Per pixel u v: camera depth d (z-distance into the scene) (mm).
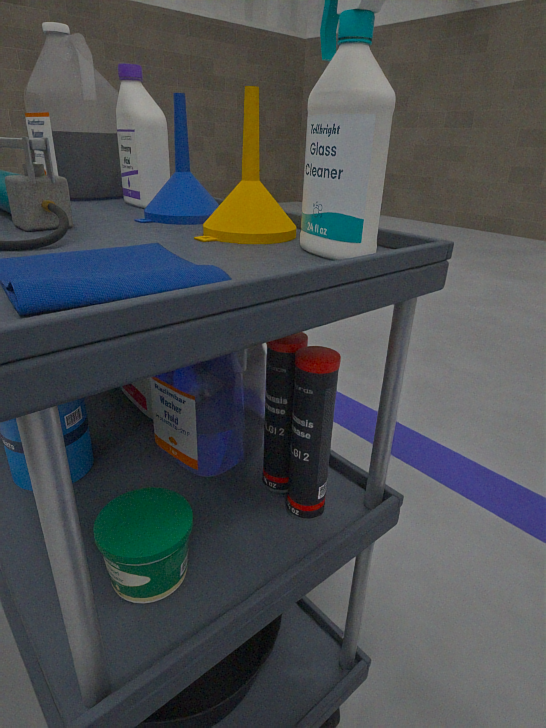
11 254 470
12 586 528
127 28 5857
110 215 719
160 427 725
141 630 485
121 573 486
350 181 446
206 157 7165
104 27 5691
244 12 6871
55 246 509
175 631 485
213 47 6646
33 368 257
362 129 425
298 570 535
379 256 427
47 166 569
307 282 376
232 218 559
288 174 8309
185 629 487
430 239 514
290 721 739
